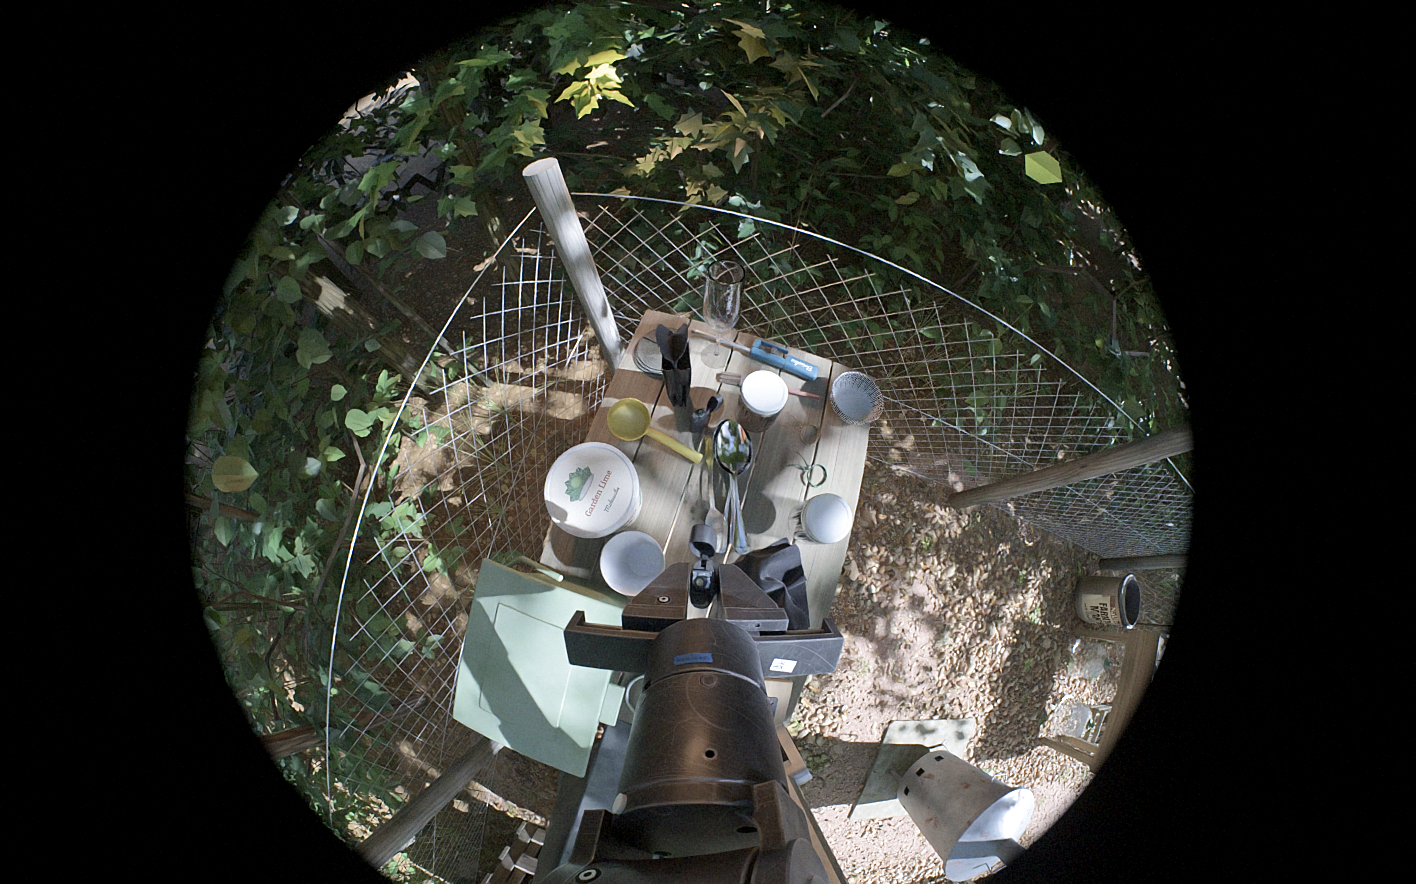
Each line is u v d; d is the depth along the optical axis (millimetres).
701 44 460
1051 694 1040
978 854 430
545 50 420
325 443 719
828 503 437
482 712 279
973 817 519
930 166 464
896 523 1311
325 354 424
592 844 59
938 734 1053
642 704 106
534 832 933
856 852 915
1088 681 1018
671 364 529
